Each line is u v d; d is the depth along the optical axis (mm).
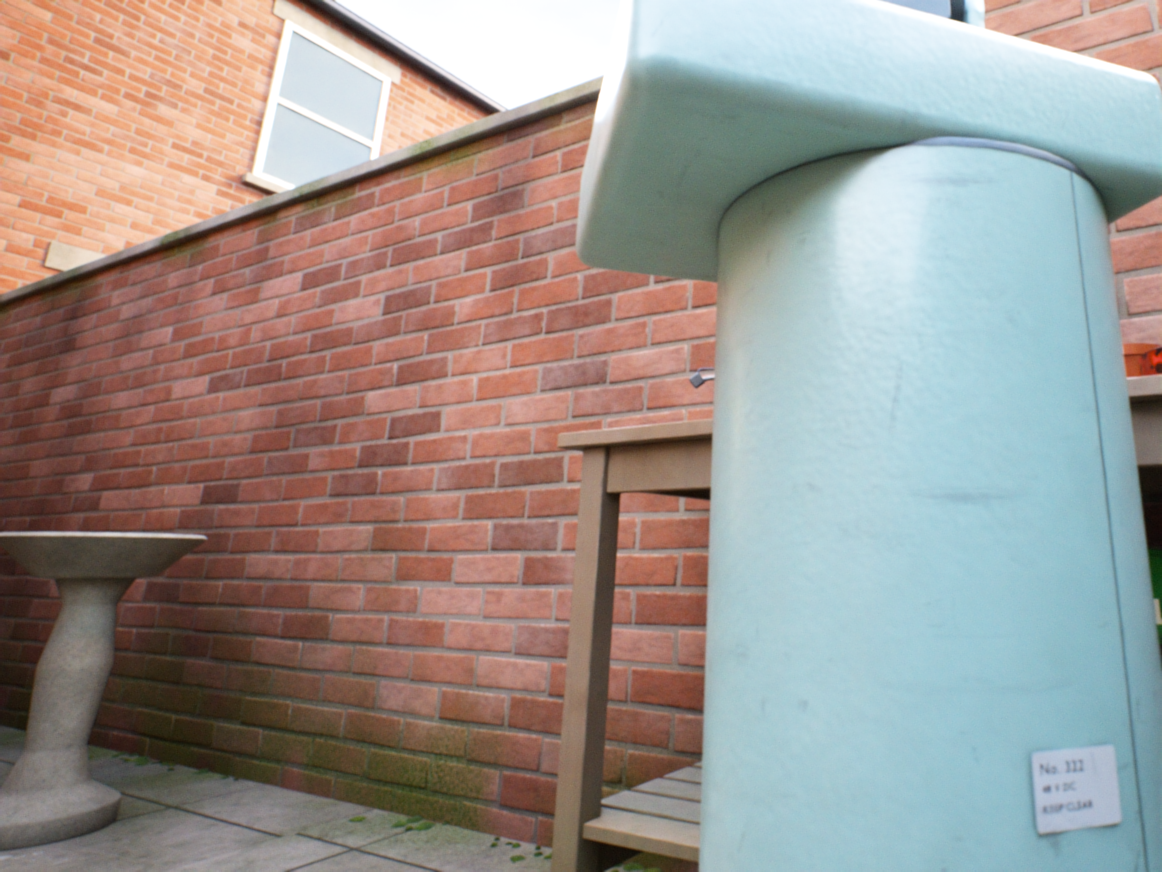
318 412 2339
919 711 354
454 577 1902
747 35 401
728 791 399
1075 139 465
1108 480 411
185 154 5734
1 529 3170
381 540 2057
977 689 354
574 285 1953
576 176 2053
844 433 399
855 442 395
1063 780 349
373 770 1865
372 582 2037
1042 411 398
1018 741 350
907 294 409
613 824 1051
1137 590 408
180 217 5650
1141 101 495
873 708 359
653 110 400
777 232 455
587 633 1118
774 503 412
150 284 3083
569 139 2101
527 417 1917
